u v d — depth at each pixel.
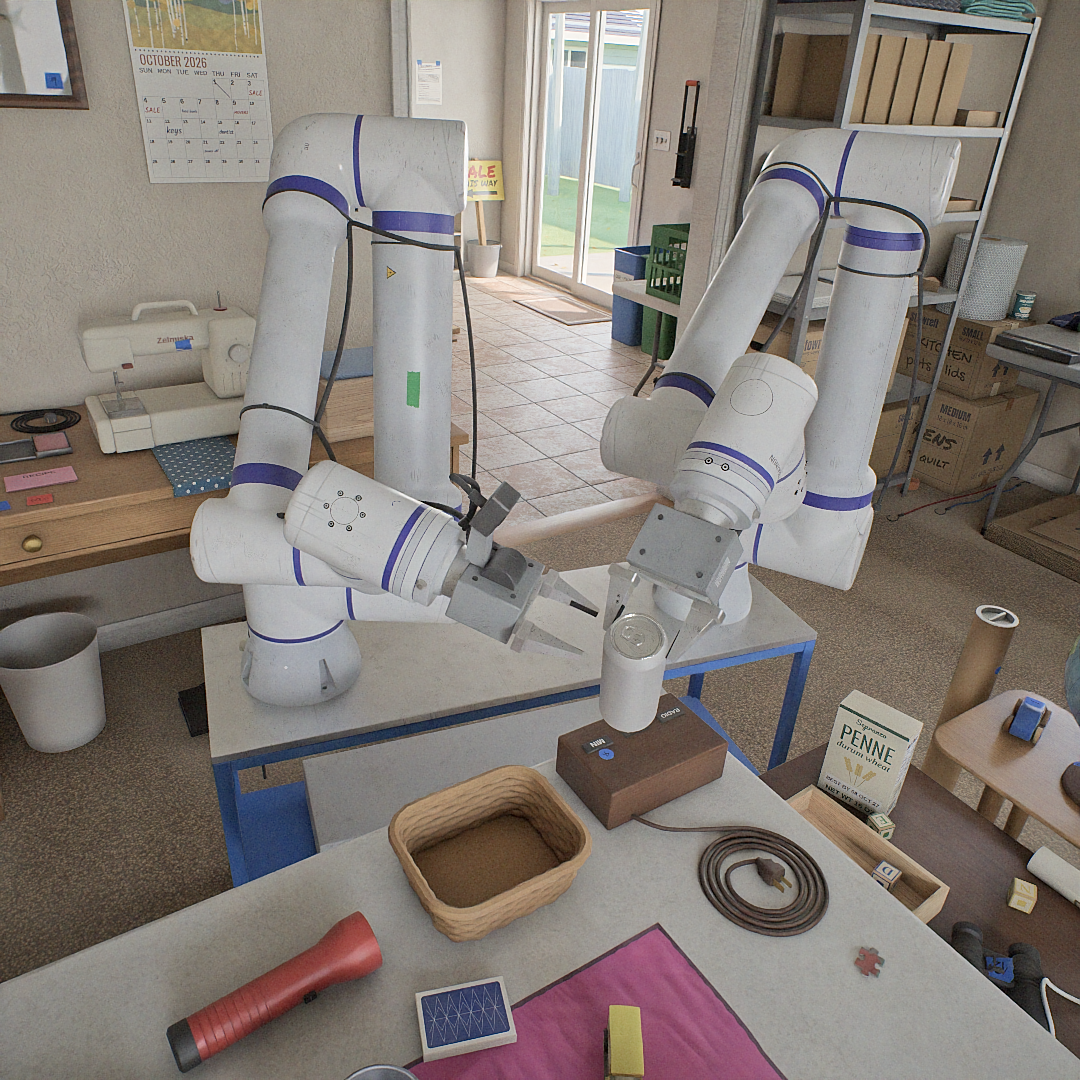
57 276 2.049
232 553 0.972
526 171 6.950
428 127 1.165
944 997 0.883
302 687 1.384
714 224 3.055
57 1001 0.831
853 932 0.946
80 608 2.425
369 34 2.187
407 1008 0.843
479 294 6.699
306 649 1.372
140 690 2.366
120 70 1.942
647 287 3.657
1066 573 3.197
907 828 1.510
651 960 0.902
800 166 1.248
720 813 1.089
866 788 1.515
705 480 0.868
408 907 0.944
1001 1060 0.829
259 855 1.632
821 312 2.964
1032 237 3.743
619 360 5.343
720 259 3.121
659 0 5.264
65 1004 0.829
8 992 0.837
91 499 1.730
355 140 1.154
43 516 1.688
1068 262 3.643
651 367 3.966
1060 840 2.061
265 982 0.813
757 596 1.768
